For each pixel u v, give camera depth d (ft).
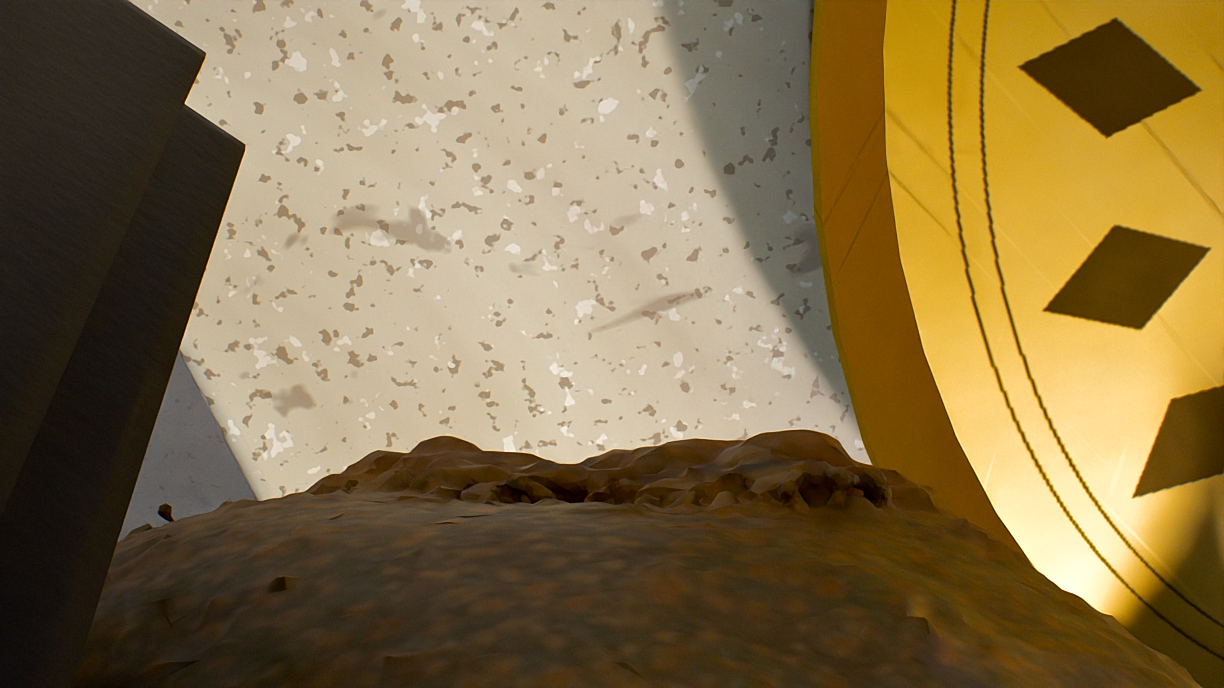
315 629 0.183
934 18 1.073
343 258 1.107
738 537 0.200
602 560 0.190
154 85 0.168
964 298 1.151
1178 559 1.255
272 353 1.127
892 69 1.083
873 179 1.096
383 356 1.136
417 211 1.100
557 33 1.065
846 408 1.190
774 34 1.081
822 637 0.183
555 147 1.094
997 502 1.217
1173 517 1.240
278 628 0.185
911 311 1.148
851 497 0.223
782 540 0.201
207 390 1.135
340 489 0.233
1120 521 1.236
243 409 1.140
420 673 0.176
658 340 1.154
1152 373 1.191
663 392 1.169
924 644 0.184
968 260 1.141
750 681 0.175
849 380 1.099
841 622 0.185
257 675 0.179
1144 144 1.123
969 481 1.200
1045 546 1.236
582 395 1.163
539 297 1.132
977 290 1.150
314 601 0.187
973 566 0.212
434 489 0.224
